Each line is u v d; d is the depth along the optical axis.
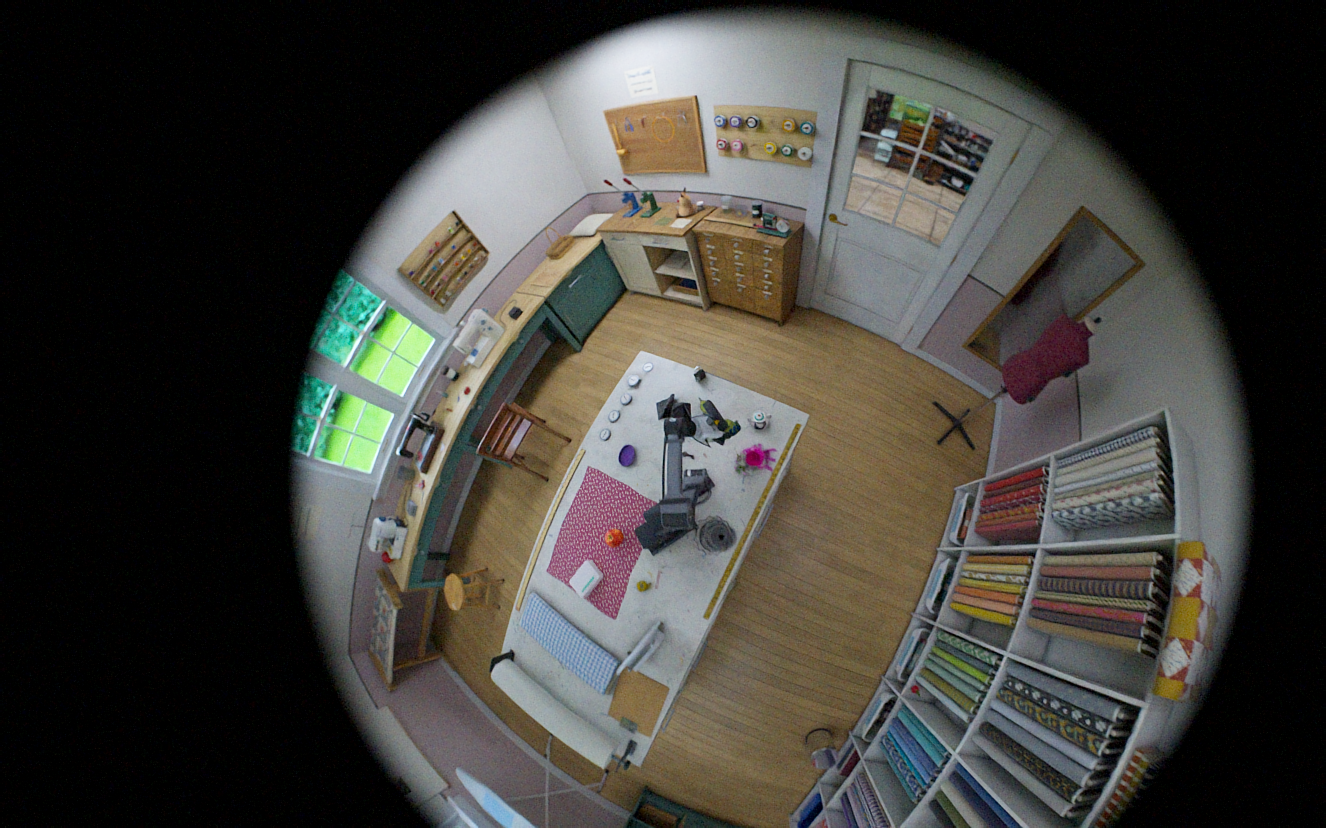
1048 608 0.852
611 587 1.086
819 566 1.993
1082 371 1.214
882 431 2.207
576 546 1.116
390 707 0.746
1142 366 0.723
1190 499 0.382
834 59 0.469
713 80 0.673
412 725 0.807
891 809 0.887
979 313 1.618
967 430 2.233
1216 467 0.323
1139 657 0.444
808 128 0.897
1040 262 0.990
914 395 2.285
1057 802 0.321
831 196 1.322
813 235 1.668
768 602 1.937
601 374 2.294
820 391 2.268
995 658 0.994
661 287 2.280
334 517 0.680
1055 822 0.308
